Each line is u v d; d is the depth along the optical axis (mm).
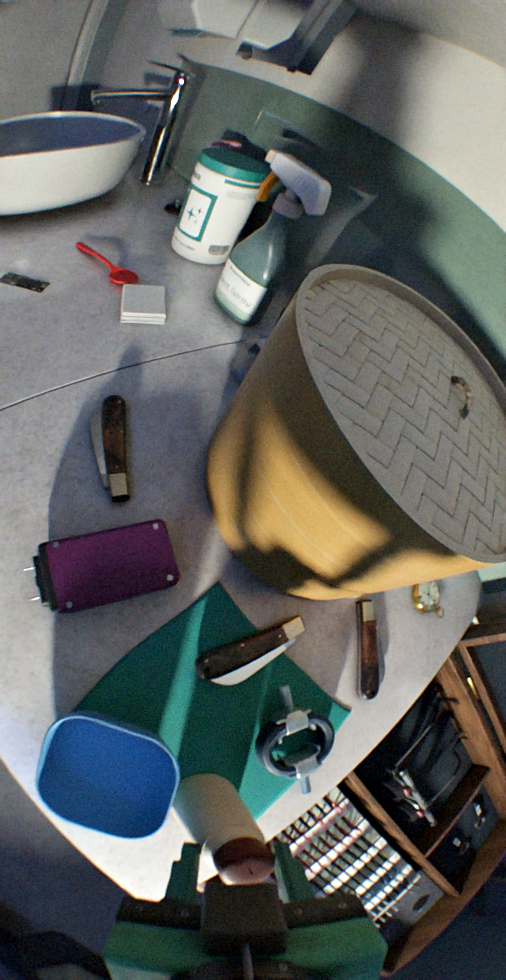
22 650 205
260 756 230
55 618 228
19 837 501
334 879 248
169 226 470
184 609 276
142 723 222
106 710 215
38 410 281
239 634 286
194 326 399
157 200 495
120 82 544
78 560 229
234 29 233
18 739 172
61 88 550
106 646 237
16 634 208
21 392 278
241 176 325
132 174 513
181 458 327
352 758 275
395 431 185
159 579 251
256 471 226
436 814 357
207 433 350
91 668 225
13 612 213
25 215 357
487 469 219
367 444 174
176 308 399
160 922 53
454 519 184
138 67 455
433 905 251
